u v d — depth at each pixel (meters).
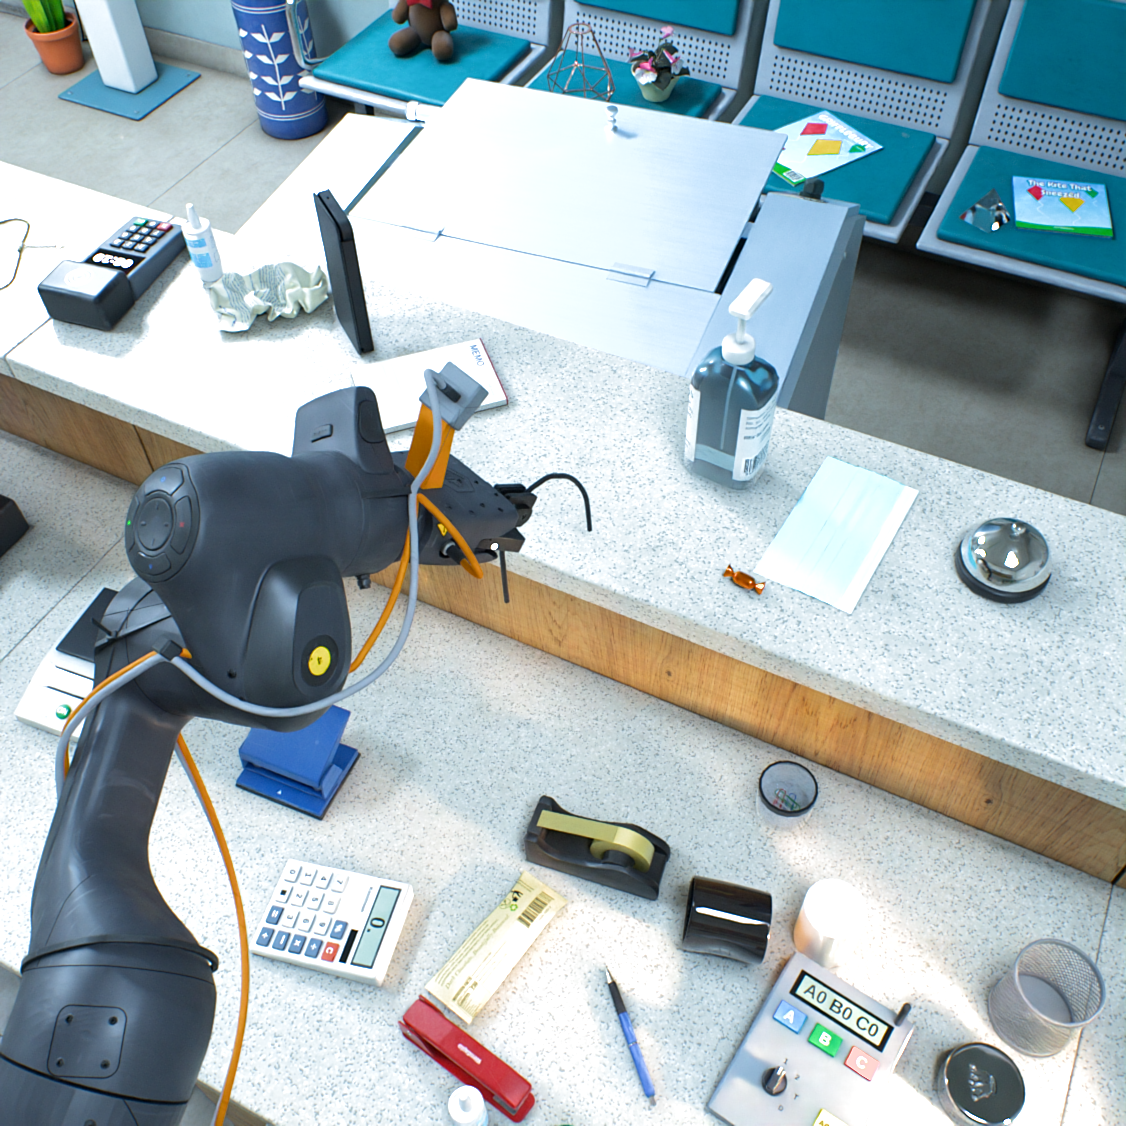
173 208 3.355
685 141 1.872
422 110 2.007
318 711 0.731
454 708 1.382
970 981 1.166
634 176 1.805
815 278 1.626
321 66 2.985
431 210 1.749
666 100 2.848
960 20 2.592
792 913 1.214
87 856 0.702
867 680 0.989
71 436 1.616
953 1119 1.079
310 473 0.738
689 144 1.866
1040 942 1.092
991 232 2.477
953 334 2.940
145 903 0.689
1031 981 1.162
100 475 1.640
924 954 1.184
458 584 1.416
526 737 1.355
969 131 2.853
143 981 0.633
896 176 2.619
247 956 0.832
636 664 1.358
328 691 0.728
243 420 1.208
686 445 1.127
